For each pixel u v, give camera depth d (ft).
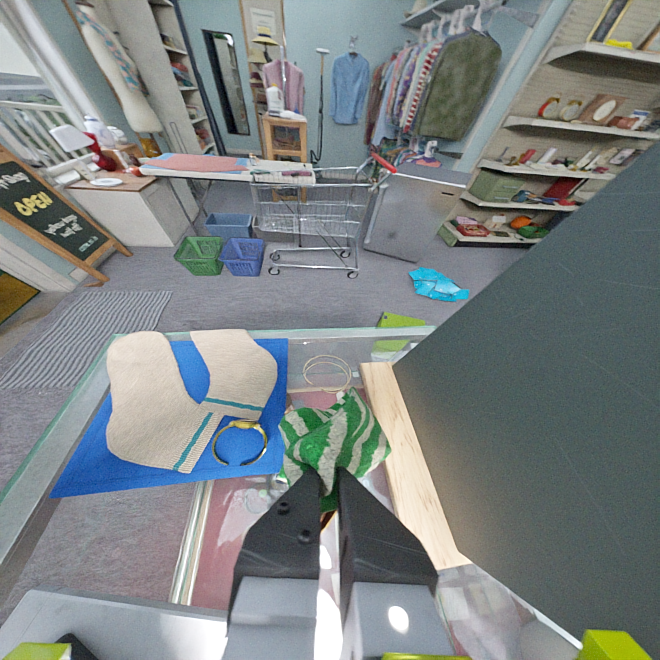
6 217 3.821
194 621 0.504
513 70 5.250
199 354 1.018
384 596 0.204
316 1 7.954
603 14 4.140
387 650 0.171
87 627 0.487
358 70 9.168
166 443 0.757
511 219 8.981
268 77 8.377
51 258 4.769
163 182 6.340
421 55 5.922
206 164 5.397
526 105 5.747
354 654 0.183
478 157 6.817
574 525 0.335
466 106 6.024
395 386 0.939
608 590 0.299
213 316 4.968
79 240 4.947
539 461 0.381
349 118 10.533
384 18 8.402
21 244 4.261
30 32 4.768
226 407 0.853
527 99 5.641
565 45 4.614
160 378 0.912
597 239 0.295
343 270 6.669
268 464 0.748
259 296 5.555
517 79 5.392
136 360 0.964
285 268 6.490
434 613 0.195
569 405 0.334
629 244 0.266
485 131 6.302
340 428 0.463
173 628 0.495
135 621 0.497
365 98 10.367
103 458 0.722
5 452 2.981
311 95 10.125
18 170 4.093
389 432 0.808
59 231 4.588
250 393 0.904
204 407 0.847
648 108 5.986
